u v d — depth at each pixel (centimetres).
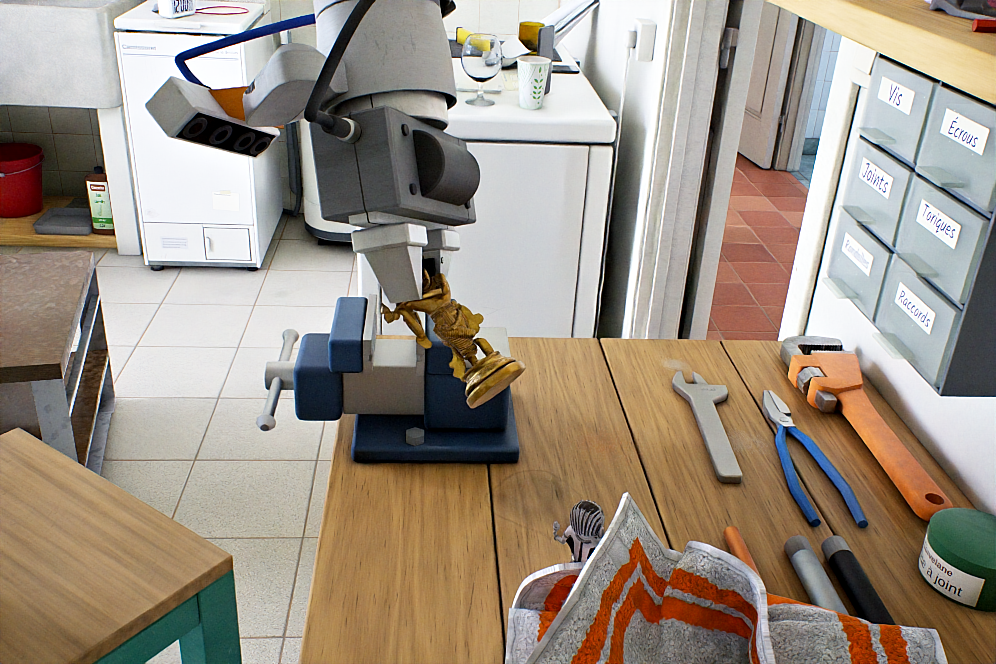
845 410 100.2
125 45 305.9
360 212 48.0
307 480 234.2
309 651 69.0
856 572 76.7
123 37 304.8
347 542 79.8
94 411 227.7
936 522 79.1
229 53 308.9
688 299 240.6
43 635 77.0
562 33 289.8
